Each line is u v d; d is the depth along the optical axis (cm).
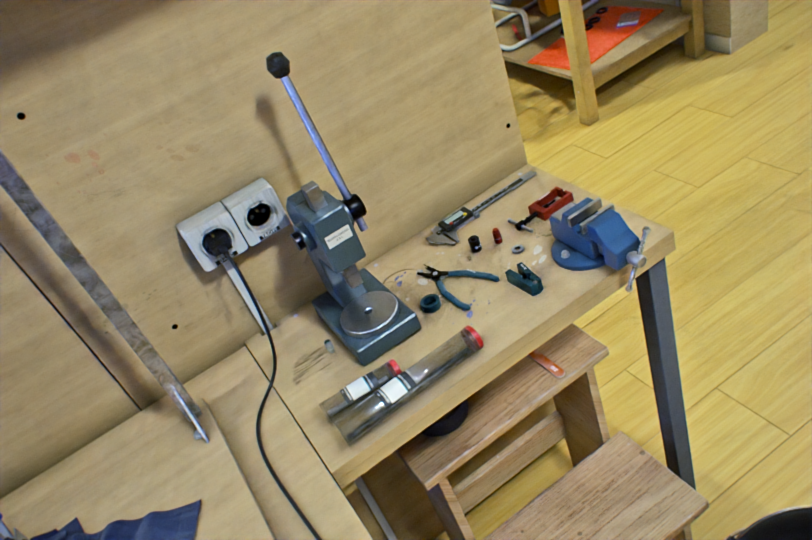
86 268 86.9
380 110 112.5
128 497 95.6
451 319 105.9
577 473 138.1
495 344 99.3
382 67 109.7
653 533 125.2
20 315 97.7
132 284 103.6
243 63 98.9
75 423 108.0
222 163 103.0
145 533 88.7
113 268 101.3
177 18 92.5
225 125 101.0
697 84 281.9
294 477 92.0
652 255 106.3
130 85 92.9
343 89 107.9
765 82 268.5
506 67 346.1
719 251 208.6
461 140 122.9
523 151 131.0
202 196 103.5
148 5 90.3
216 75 97.7
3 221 92.0
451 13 112.1
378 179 117.5
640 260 98.5
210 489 92.3
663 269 111.1
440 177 123.8
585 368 125.4
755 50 288.1
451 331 104.0
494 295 107.2
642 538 125.1
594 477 136.5
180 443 100.4
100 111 92.3
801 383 168.3
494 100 123.0
